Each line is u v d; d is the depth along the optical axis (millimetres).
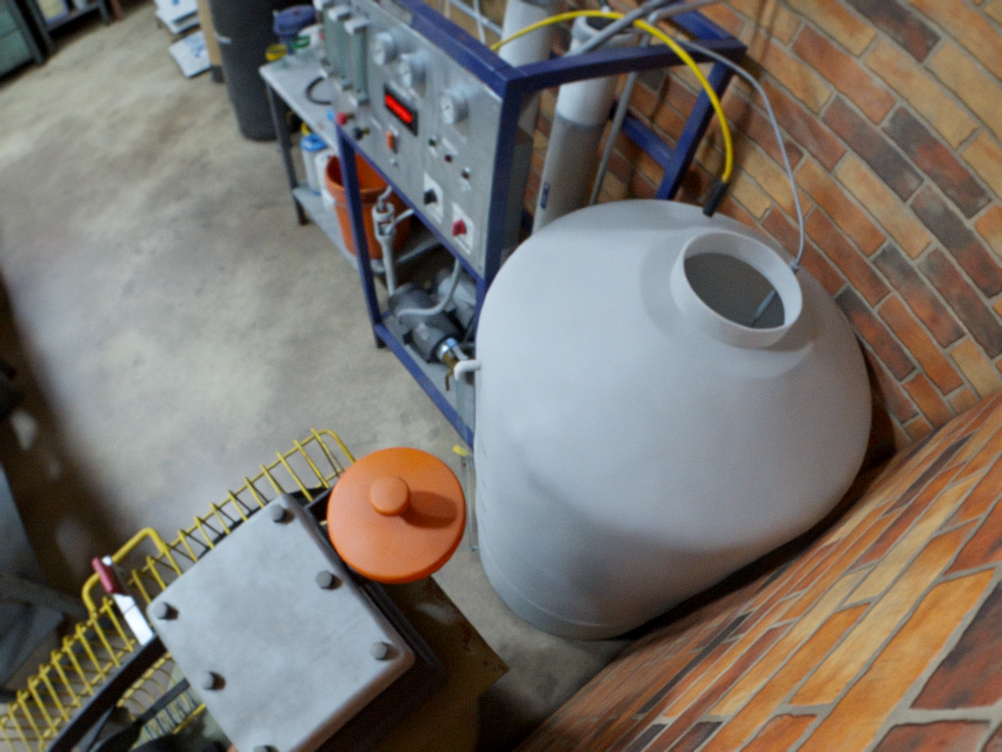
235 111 1541
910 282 991
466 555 1905
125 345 1481
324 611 365
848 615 523
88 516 1397
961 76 617
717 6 748
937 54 610
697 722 582
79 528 1378
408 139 800
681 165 1047
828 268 1100
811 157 921
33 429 1298
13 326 1235
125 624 1428
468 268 1009
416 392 1910
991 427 764
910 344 1097
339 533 348
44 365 1318
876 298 1074
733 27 773
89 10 1165
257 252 1718
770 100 870
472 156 731
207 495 1590
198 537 1565
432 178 849
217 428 1622
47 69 1119
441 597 730
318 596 364
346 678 365
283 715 344
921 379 1139
